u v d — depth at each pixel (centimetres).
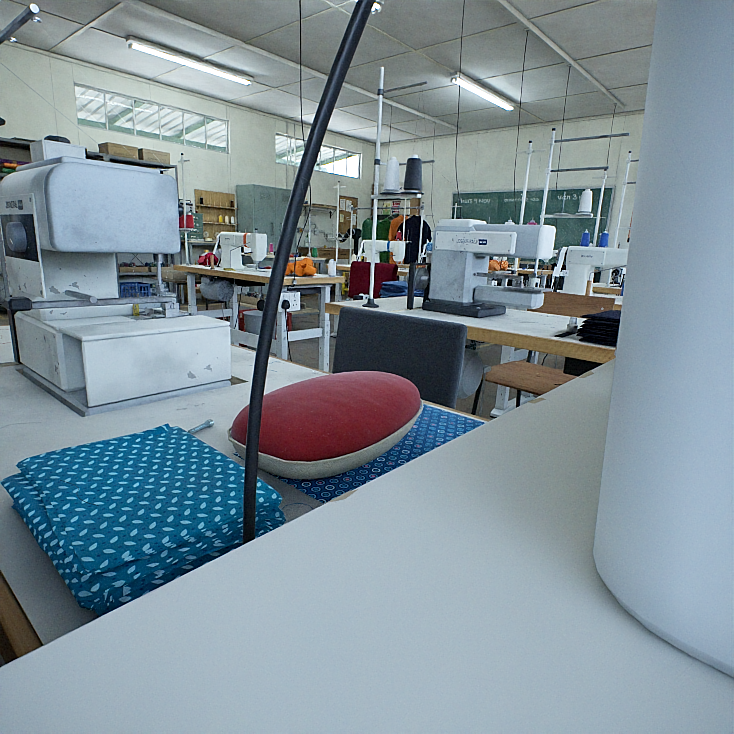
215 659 11.6
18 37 530.1
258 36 497.1
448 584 14.5
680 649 12.3
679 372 11.1
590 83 575.8
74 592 28.6
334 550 15.9
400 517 18.0
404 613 13.3
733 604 11.1
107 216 64.6
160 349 67.7
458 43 492.5
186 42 522.3
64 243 61.5
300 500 43.7
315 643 12.2
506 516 18.4
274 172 834.2
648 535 12.3
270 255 538.8
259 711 10.4
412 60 543.4
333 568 15.0
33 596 30.8
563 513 18.8
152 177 67.9
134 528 31.6
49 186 59.3
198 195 739.0
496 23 445.0
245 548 15.8
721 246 10.1
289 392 48.7
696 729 10.4
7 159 541.4
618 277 740.6
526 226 152.9
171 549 30.7
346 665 11.6
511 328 145.3
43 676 10.9
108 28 495.7
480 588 14.4
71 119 599.0
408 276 179.6
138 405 65.8
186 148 712.6
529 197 809.5
